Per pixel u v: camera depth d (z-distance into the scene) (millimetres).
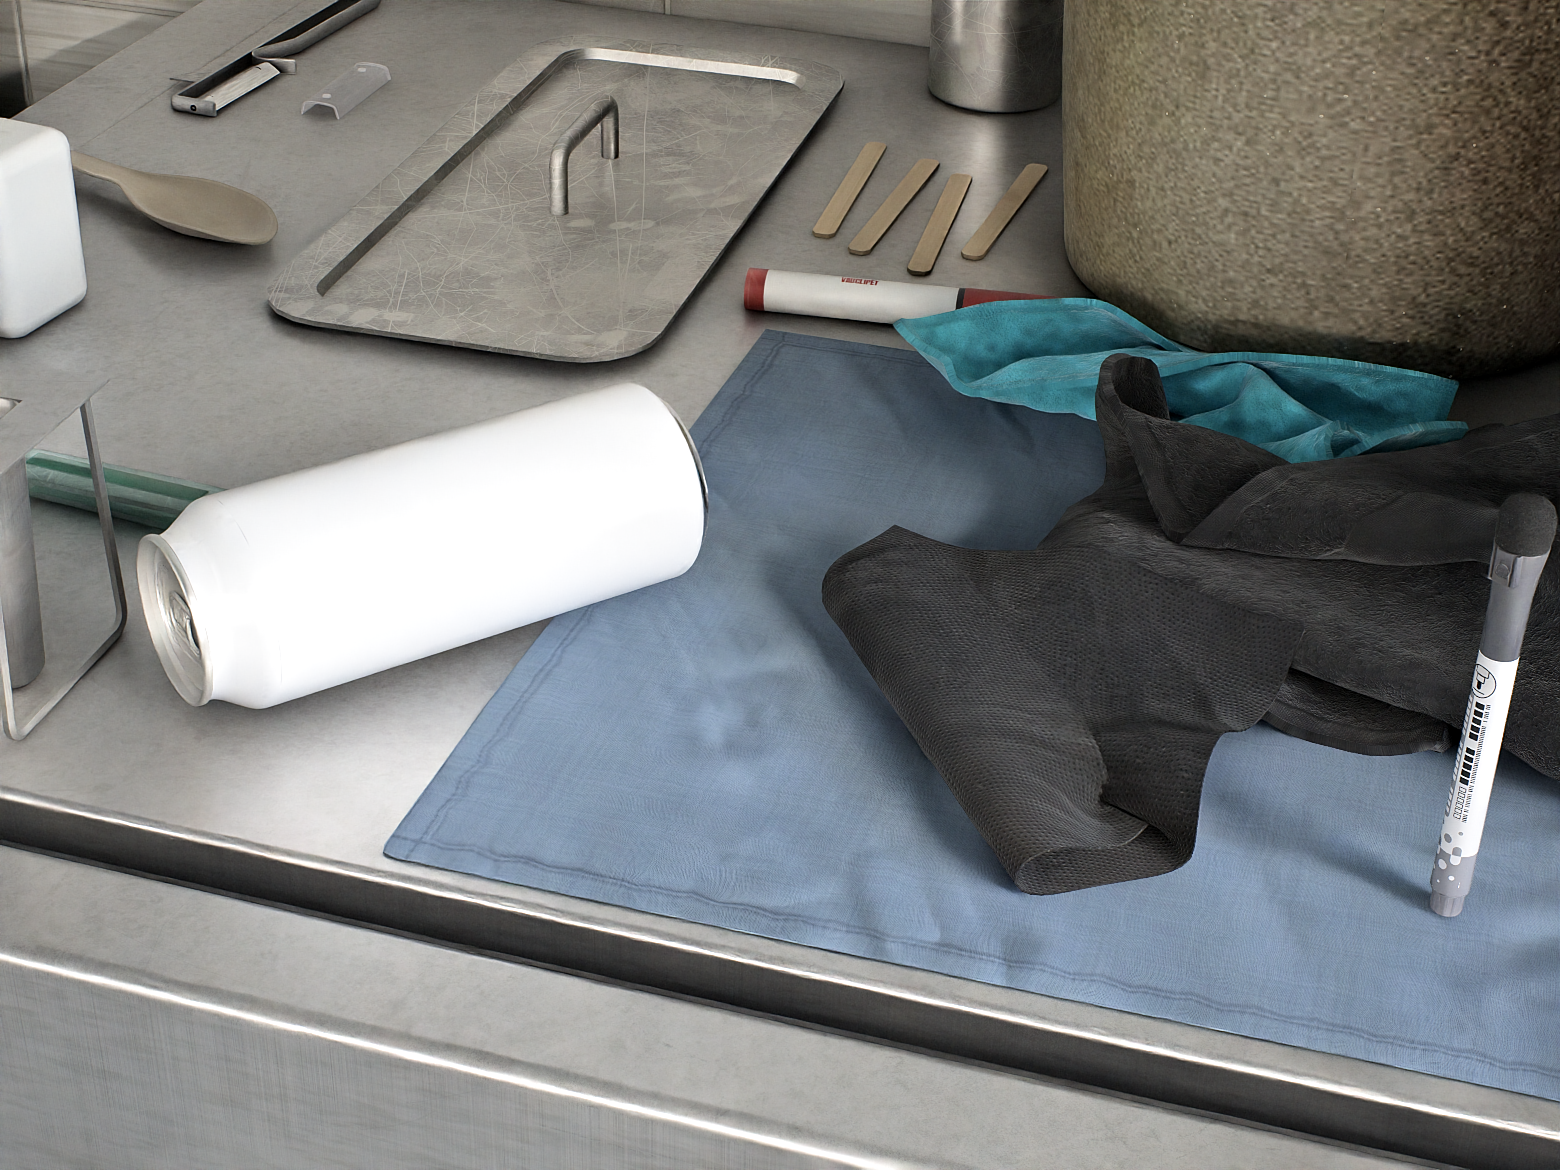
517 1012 643
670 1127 616
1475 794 654
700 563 831
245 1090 657
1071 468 895
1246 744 748
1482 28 879
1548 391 961
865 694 766
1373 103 896
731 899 678
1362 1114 623
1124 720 733
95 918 671
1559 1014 645
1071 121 1008
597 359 950
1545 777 737
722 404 931
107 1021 660
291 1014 641
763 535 848
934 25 1206
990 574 791
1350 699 762
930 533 852
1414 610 761
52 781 717
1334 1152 606
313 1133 657
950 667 744
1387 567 778
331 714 750
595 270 1030
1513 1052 632
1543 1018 644
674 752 737
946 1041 652
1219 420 870
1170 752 704
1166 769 702
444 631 751
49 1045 672
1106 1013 643
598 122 1103
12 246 942
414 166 1110
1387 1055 630
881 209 1094
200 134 1157
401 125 1173
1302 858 700
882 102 1216
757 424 918
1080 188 1012
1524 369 978
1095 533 796
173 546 719
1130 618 765
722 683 769
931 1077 626
